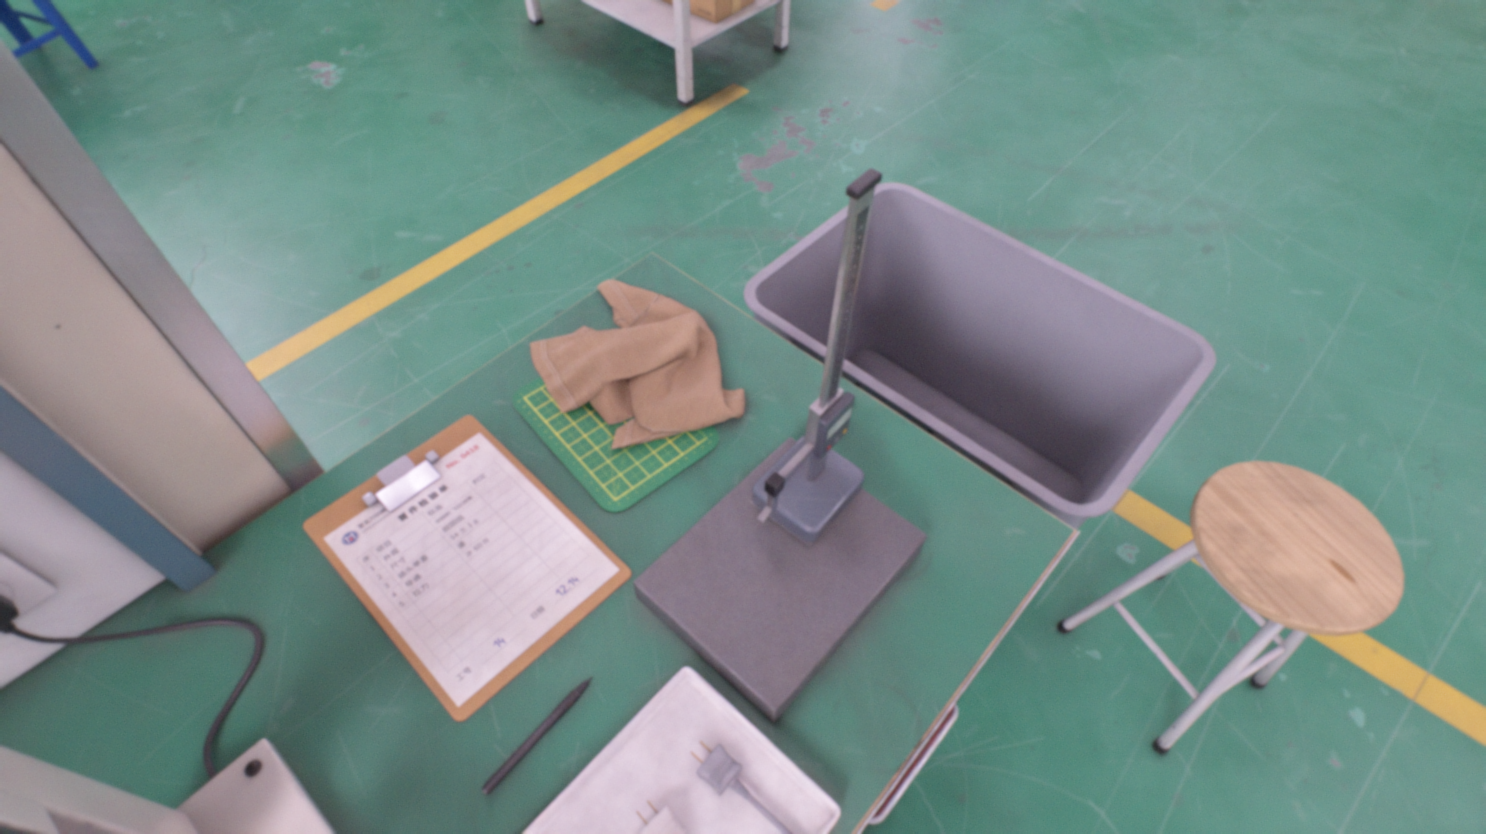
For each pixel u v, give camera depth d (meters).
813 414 0.767
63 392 0.702
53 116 0.588
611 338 1.041
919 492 0.948
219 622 0.832
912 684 0.808
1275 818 1.453
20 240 0.618
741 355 1.078
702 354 1.067
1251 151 2.726
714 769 0.735
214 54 3.007
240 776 0.730
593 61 3.025
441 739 0.769
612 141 2.710
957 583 0.877
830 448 0.809
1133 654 1.636
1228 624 1.679
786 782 0.746
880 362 1.868
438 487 0.939
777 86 2.937
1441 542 1.808
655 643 0.830
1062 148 2.723
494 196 2.519
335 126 2.737
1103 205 2.536
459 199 2.507
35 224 0.620
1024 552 0.902
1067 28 3.232
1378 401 2.057
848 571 0.840
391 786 0.743
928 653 0.828
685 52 2.687
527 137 2.717
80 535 0.747
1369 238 2.453
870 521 0.877
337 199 2.497
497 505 0.925
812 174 2.614
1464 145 2.761
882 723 0.784
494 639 0.827
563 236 2.407
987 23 3.249
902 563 0.848
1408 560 1.779
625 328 1.057
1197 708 1.405
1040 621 1.677
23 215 0.611
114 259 0.670
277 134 2.702
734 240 2.407
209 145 2.658
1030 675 1.606
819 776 0.753
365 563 0.878
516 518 0.915
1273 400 2.054
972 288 1.585
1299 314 2.247
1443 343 2.186
